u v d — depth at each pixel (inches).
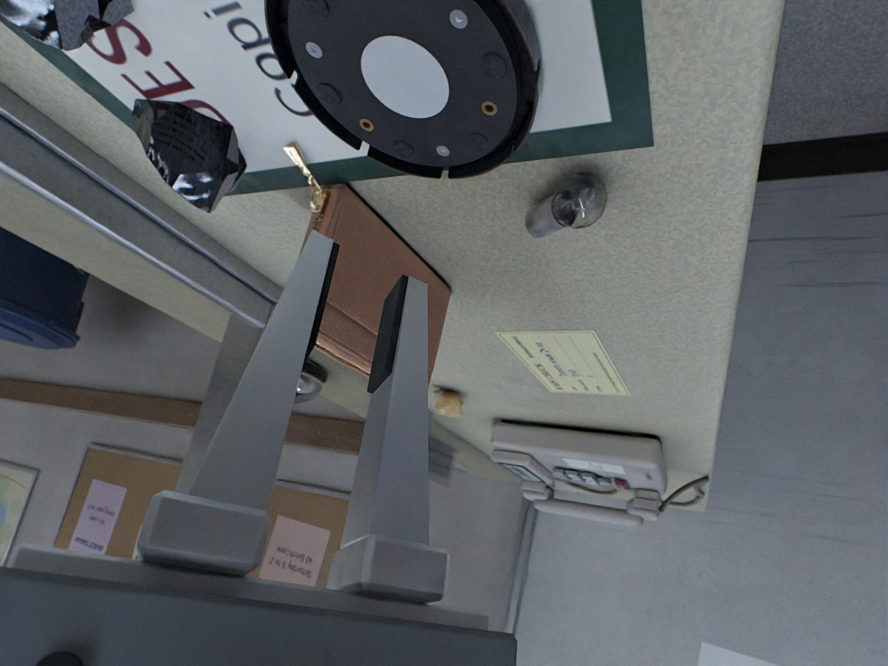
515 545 49.03
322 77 7.47
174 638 3.34
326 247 5.28
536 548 50.21
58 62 9.10
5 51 9.14
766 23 6.16
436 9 6.16
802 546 42.10
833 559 41.11
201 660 3.38
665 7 6.20
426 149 8.44
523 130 7.83
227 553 3.75
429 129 8.00
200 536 3.69
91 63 8.96
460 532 53.61
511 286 13.50
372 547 4.36
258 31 7.65
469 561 52.45
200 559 3.67
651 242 10.55
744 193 8.80
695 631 43.43
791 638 40.84
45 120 10.64
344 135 8.61
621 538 47.50
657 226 10.04
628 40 6.66
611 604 46.41
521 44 6.69
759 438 45.28
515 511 51.95
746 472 44.99
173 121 9.45
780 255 48.51
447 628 4.40
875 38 40.19
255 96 8.91
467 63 6.77
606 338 15.33
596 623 46.48
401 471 4.88
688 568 44.81
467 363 20.04
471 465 46.34
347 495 59.26
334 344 10.75
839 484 42.21
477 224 11.19
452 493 55.07
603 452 24.69
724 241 10.06
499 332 16.49
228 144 9.77
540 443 25.99
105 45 8.51
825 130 48.62
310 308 4.94
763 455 44.83
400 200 10.93
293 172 10.73
